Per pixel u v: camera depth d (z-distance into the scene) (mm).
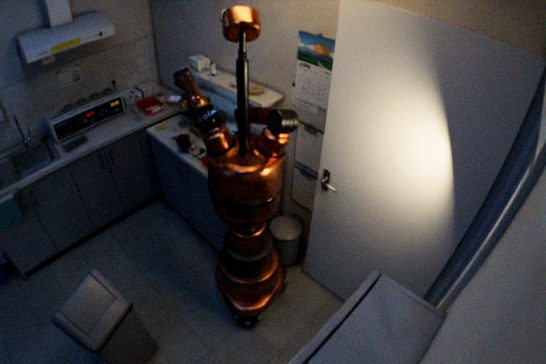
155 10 2691
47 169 2087
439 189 1422
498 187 1241
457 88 1157
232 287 2027
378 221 1790
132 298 2317
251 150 1537
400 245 1749
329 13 1576
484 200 1322
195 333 2145
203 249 2741
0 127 2077
